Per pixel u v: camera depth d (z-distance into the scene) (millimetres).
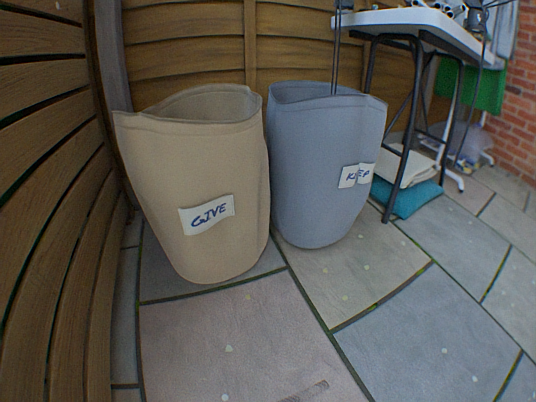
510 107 944
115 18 410
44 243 220
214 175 353
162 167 306
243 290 521
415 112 571
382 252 616
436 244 609
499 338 249
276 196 592
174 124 284
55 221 267
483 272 456
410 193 748
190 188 335
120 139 299
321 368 331
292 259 616
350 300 482
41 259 201
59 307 205
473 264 496
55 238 255
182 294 497
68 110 357
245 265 516
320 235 572
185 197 335
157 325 405
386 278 528
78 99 406
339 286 524
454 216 725
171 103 532
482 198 817
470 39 403
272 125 533
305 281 546
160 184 320
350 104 375
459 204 798
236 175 380
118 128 292
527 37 627
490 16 514
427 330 359
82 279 299
